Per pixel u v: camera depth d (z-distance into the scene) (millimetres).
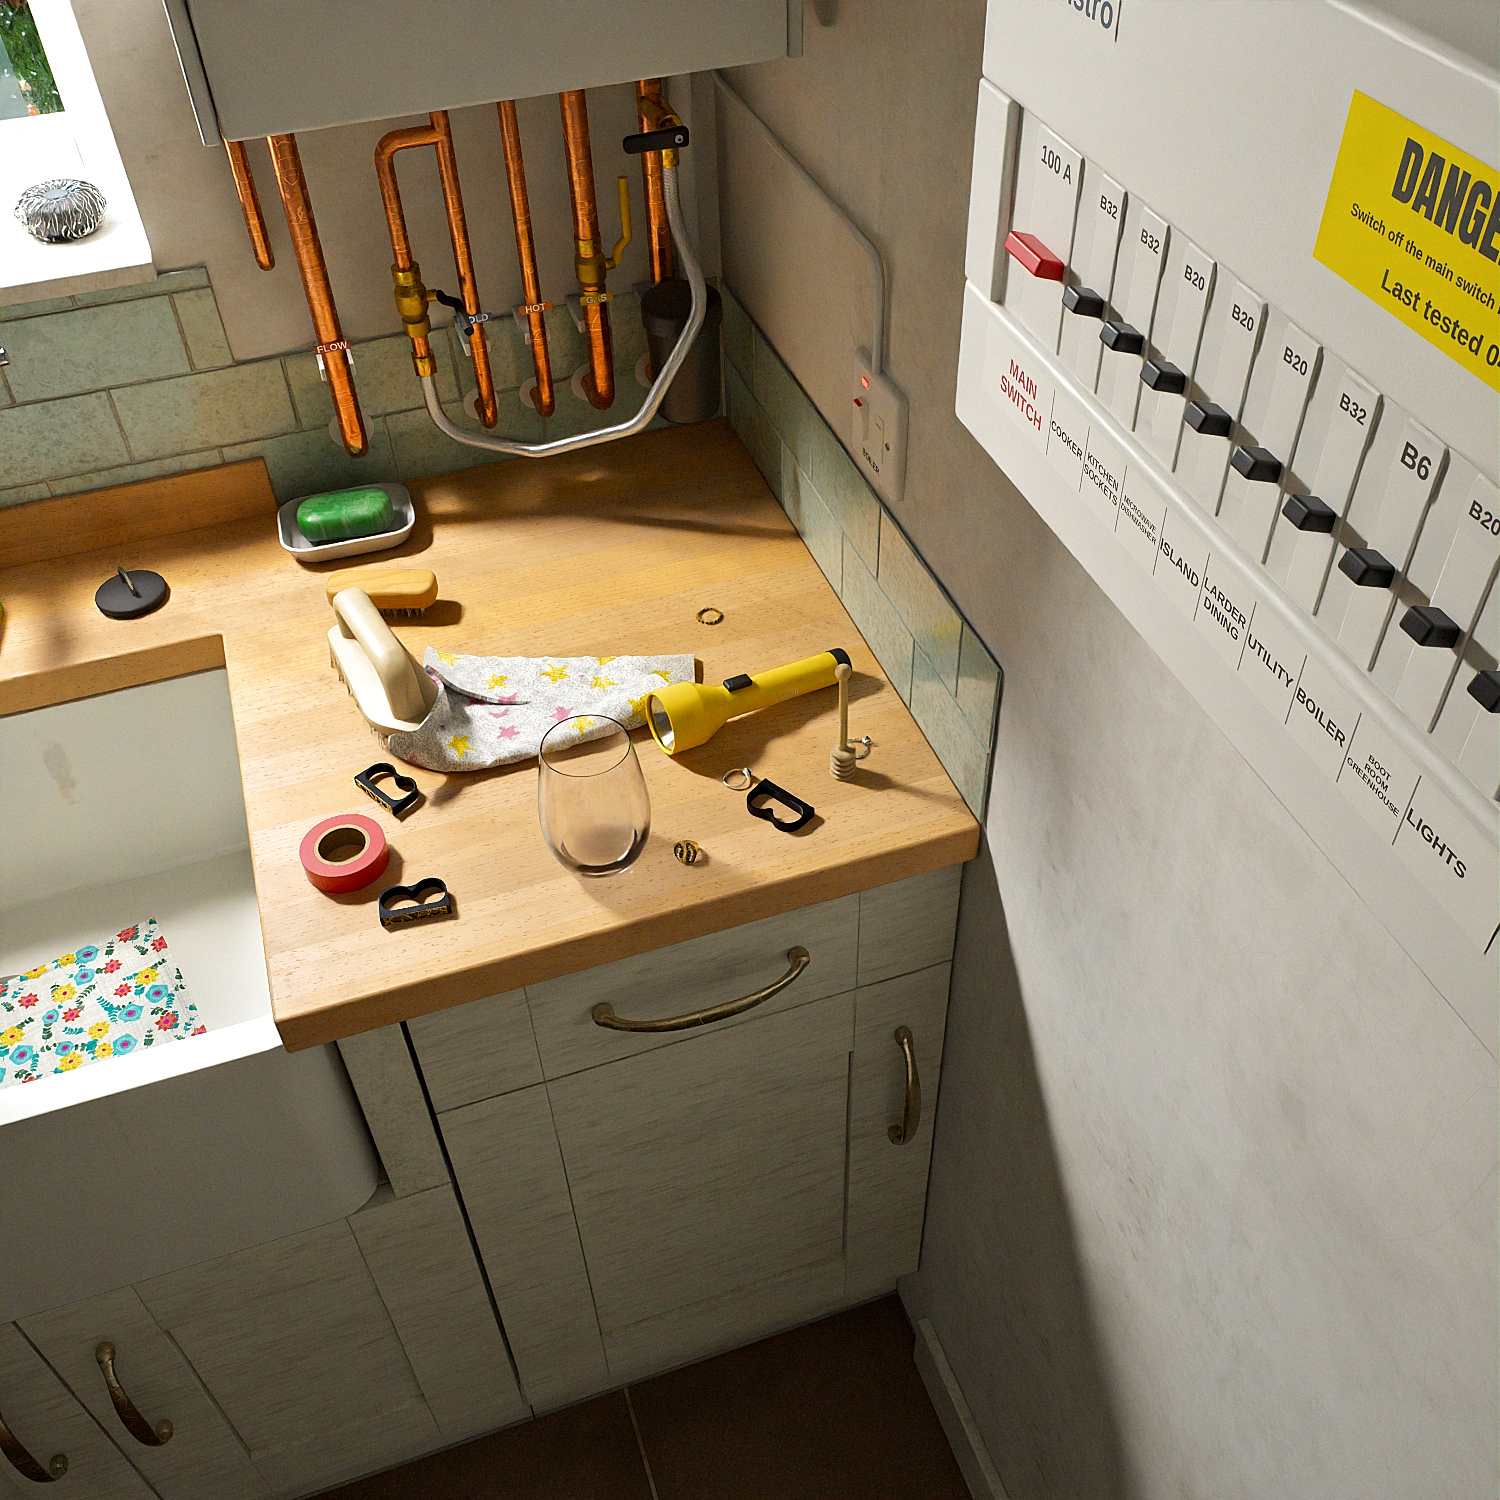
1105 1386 1166
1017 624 967
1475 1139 639
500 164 1291
